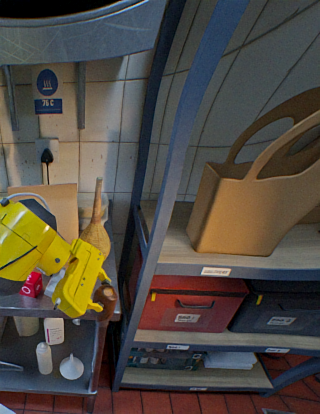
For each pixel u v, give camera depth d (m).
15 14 0.669
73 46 0.478
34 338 1.433
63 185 0.725
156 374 1.409
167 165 0.614
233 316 1.082
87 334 1.438
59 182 1.105
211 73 0.483
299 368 1.181
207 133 0.905
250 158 0.952
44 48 0.483
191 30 0.770
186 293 0.968
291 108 0.670
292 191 0.668
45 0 0.500
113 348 1.557
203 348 1.099
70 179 1.092
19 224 0.432
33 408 1.427
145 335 1.128
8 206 0.475
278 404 1.368
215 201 0.705
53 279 0.629
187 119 0.524
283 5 0.776
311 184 0.661
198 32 0.773
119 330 1.593
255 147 0.929
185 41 0.778
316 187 0.666
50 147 0.975
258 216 0.717
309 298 0.931
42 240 0.449
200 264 0.797
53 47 0.481
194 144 0.936
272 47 0.804
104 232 0.870
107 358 1.624
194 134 0.912
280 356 1.534
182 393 1.448
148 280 0.862
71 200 0.752
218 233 0.777
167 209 0.681
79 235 1.008
